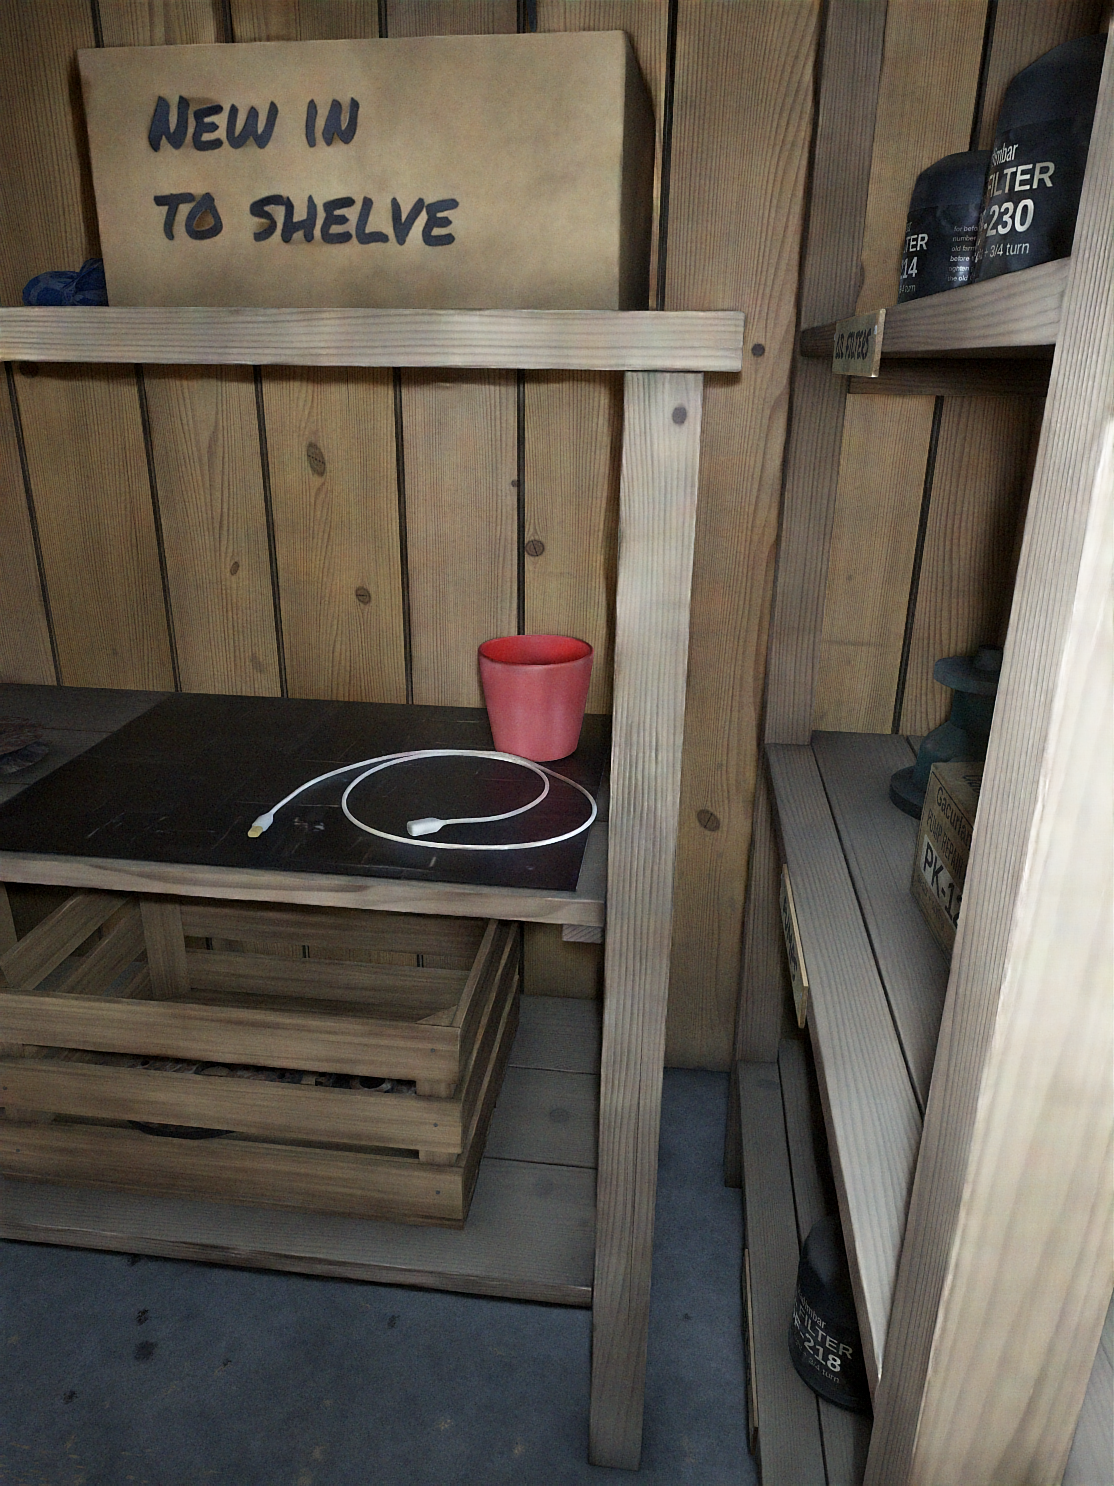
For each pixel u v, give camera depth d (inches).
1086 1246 11.10
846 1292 28.56
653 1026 28.73
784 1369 30.85
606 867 29.54
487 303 25.42
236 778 35.15
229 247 25.94
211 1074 41.44
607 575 46.17
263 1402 37.14
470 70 23.74
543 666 34.93
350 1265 33.45
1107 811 9.41
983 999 10.72
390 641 48.57
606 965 28.25
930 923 26.28
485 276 25.21
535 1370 38.45
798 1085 42.96
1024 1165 10.84
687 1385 37.96
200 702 42.77
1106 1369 14.96
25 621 50.62
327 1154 34.51
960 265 28.65
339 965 45.30
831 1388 29.60
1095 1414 14.31
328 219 25.32
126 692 44.21
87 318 23.23
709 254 41.22
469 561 46.77
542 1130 39.14
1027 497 41.78
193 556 48.33
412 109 24.21
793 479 36.02
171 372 45.50
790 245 40.75
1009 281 11.48
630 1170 30.58
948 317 14.21
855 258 33.41
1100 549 8.64
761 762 39.84
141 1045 33.55
